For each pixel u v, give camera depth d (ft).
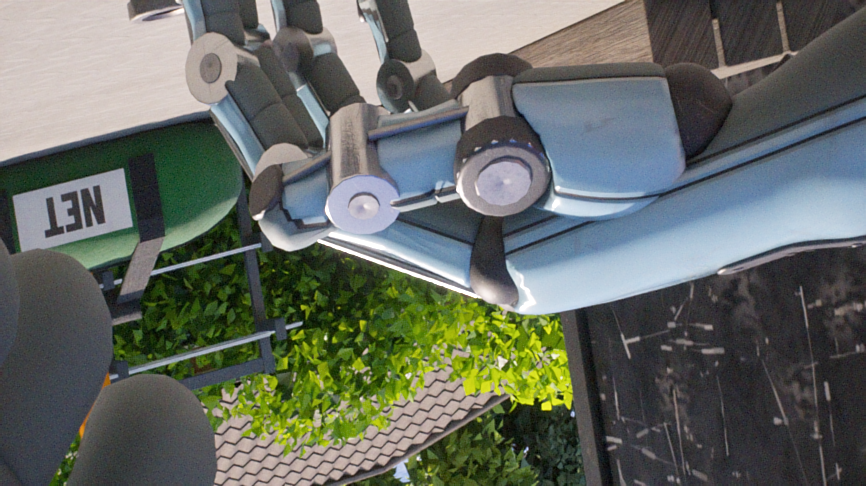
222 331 27.548
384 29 1.583
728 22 5.505
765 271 6.893
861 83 1.218
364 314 28.532
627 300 8.139
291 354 27.576
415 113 1.304
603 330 8.445
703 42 5.390
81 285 0.526
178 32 3.515
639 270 1.301
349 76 1.563
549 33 6.052
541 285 1.319
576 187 1.267
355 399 28.034
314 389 27.578
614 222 1.285
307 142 1.424
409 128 1.286
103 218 5.615
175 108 5.214
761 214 1.258
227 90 1.412
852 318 6.339
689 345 7.615
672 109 1.264
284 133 1.401
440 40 5.250
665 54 5.342
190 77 1.424
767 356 6.981
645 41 5.362
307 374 27.326
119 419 0.569
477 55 6.228
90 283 0.530
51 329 0.513
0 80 3.501
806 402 6.743
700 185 1.262
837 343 6.464
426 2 4.141
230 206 5.923
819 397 6.645
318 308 28.554
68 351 0.515
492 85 1.278
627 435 8.369
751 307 7.044
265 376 28.452
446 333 26.546
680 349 7.703
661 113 1.261
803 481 6.854
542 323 24.556
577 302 1.330
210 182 5.792
